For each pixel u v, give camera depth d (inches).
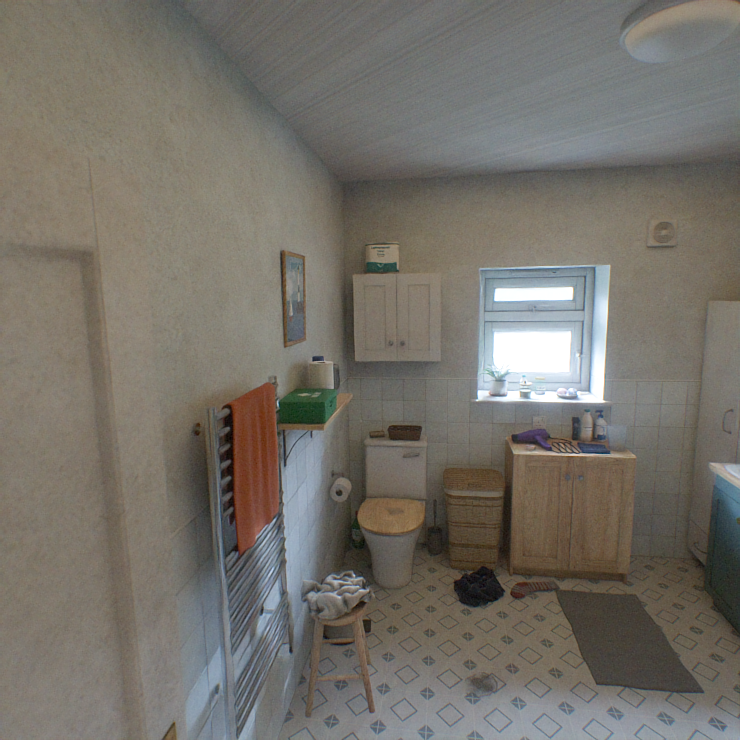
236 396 62.00
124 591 29.50
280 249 78.52
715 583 105.35
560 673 90.76
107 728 28.69
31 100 30.92
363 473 138.28
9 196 21.47
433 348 121.98
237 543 53.12
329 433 113.46
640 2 49.47
